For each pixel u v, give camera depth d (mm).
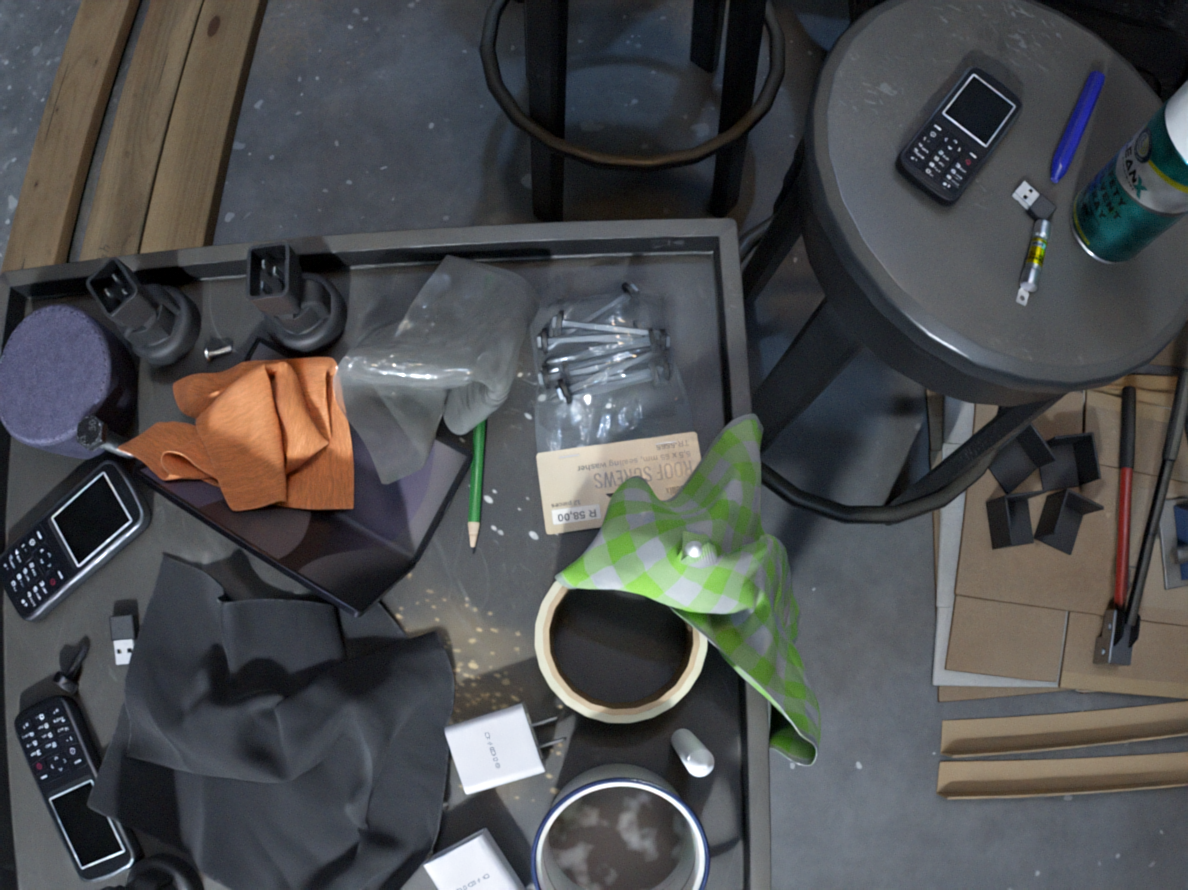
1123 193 521
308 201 1412
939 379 669
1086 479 1264
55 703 507
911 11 635
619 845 505
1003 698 1260
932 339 591
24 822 505
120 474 535
